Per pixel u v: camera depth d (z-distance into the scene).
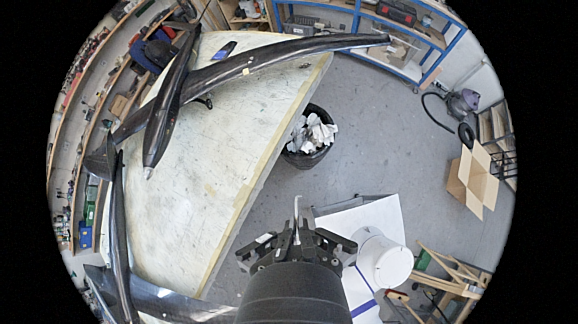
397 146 1.290
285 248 0.135
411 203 1.178
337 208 1.308
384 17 0.780
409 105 1.322
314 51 0.483
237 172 0.609
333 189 1.341
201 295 0.579
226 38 0.797
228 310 0.415
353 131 1.391
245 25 1.733
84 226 1.049
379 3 0.679
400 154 1.273
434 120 1.211
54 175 0.665
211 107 0.676
